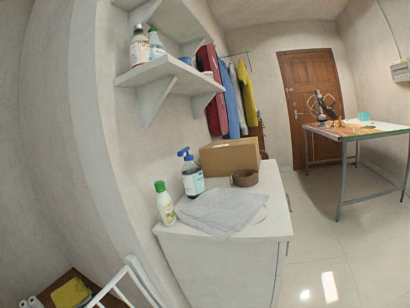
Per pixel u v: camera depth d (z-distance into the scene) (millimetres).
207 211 463
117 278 327
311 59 2190
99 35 300
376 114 1527
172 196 572
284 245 316
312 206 1588
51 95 404
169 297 439
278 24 2201
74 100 353
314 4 1467
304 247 1075
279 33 2249
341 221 1169
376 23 803
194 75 445
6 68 490
